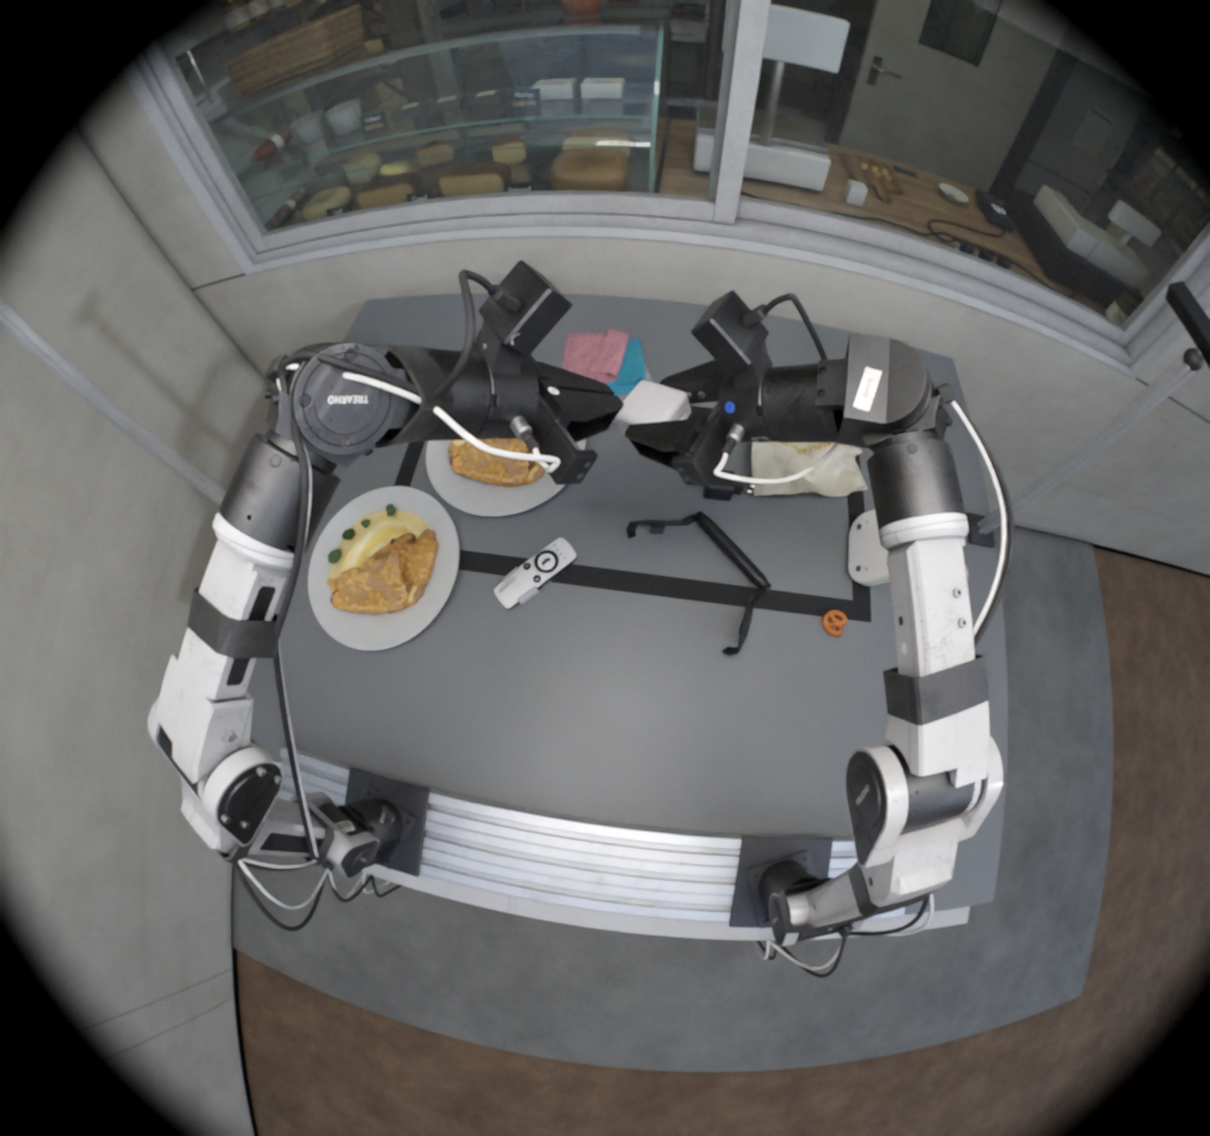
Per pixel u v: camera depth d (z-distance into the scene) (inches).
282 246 34.61
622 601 28.58
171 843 38.40
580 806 24.86
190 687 8.27
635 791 25.13
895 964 45.47
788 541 29.75
